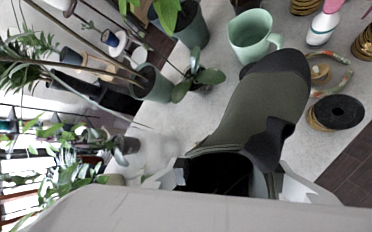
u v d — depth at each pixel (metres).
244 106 0.196
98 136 0.702
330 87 0.421
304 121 0.440
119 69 2.243
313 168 0.415
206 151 0.105
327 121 0.350
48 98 1.850
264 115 0.184
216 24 0.642
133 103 1.564
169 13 0.418
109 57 0.453
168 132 0.693
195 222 0.065
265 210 0.066
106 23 1.835
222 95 0.583
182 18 0.557
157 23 1.330
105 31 1.474
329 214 0.061
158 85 0.569
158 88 0.575
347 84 0.404
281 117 0.189
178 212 0.071
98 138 0.698
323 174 0.932
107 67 2.062
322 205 0.066
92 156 1.197
